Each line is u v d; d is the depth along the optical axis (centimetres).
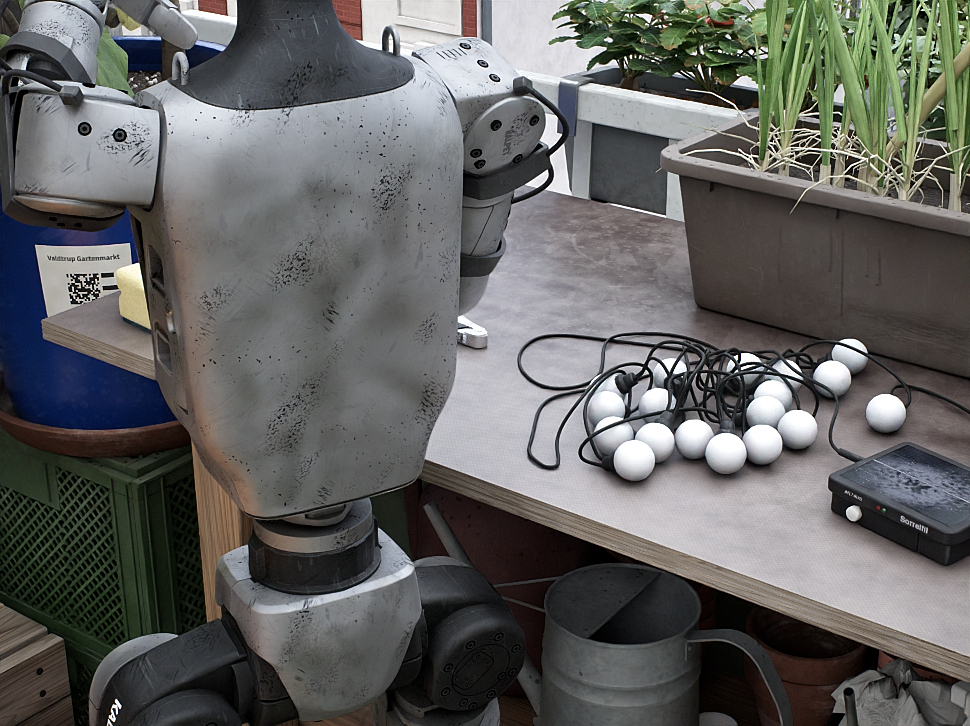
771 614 168.8
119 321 162.9
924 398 145.4
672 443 133.7
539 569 170.2
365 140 106.8
